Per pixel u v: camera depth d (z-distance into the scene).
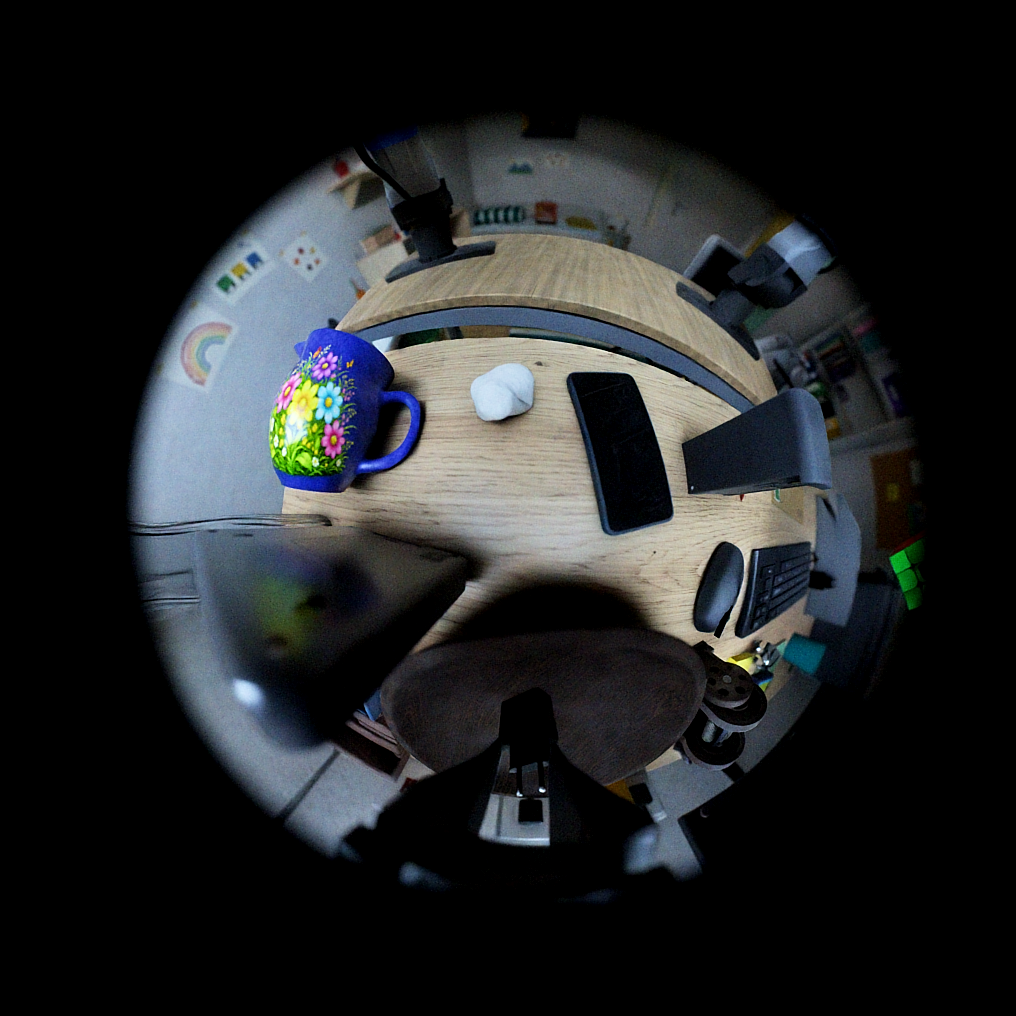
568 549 0.139
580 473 0.143
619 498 0.132
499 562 0.138
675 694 0.076
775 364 0.312
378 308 0.122
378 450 0.143
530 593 0.137
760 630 0.131
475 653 0.065
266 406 0.250
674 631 0.134
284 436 0.052
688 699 0.066
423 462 0.142
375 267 0.323
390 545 0.110
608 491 0.133
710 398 0.151
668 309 0.124
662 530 0.140
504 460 0.143
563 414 0.146
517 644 0.066
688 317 0.124
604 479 0.133
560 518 0.140
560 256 0.130
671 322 0.122
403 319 0.141
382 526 0.139
